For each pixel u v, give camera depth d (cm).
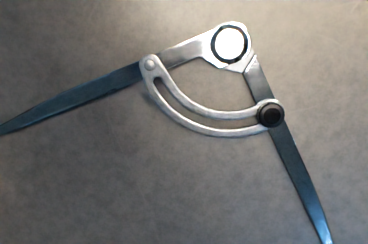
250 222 17.6
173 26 15.8
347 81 16.1
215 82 16.3
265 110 15.2
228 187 17.3
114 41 16.1
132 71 15.9
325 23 15.6
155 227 17.9
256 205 17.4
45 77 16.5
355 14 15.5
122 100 16.6
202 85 16.3
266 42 15.8
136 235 18.0
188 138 16.9
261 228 17.7
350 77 16.0
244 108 16.5
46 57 16.3
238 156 17.0
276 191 17.2
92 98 16.3
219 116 16.0
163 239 18.0
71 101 16.3
